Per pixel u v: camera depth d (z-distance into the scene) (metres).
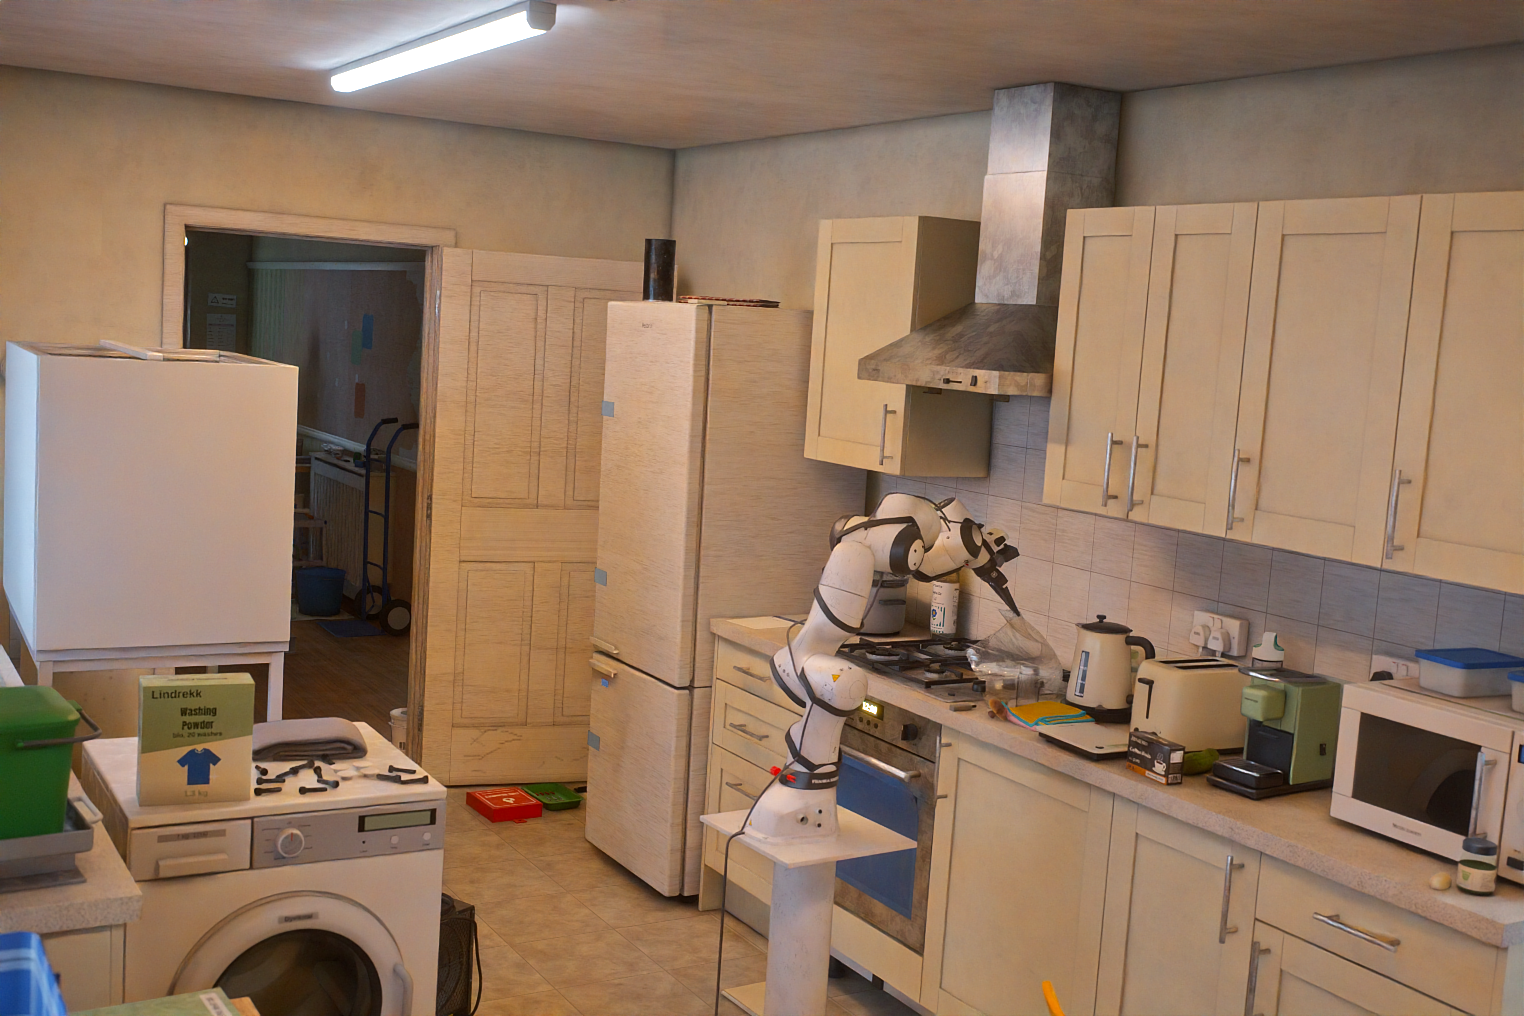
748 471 4.868
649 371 4.953
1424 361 3.052
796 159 5.544
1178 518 3.592
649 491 4.965
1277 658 3.650
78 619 3.900
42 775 2.376
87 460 3.864
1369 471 3.158
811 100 4.690
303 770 3.229
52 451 3.824
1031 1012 3.641
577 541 6.081
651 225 6.287
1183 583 4.003
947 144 4.823
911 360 4.185
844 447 4.726
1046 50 3.649
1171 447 3.620
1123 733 3.730
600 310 6.000
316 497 9.946
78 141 5.202
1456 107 3.353
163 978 2.946
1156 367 3.649
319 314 10.471
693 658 4.867
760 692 4.638
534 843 5.471
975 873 3.811
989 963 3.768
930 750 3.949
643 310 4.982
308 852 3.050
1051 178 4.092
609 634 5.223
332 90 5.169
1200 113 3.960
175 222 5.370
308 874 3.060
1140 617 4.130
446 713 6.002
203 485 4.002
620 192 6.202
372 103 5.442
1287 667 3.726
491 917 4.781
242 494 4.050
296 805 3.028
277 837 3.008
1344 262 3.216
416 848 3.162
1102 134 4.166
